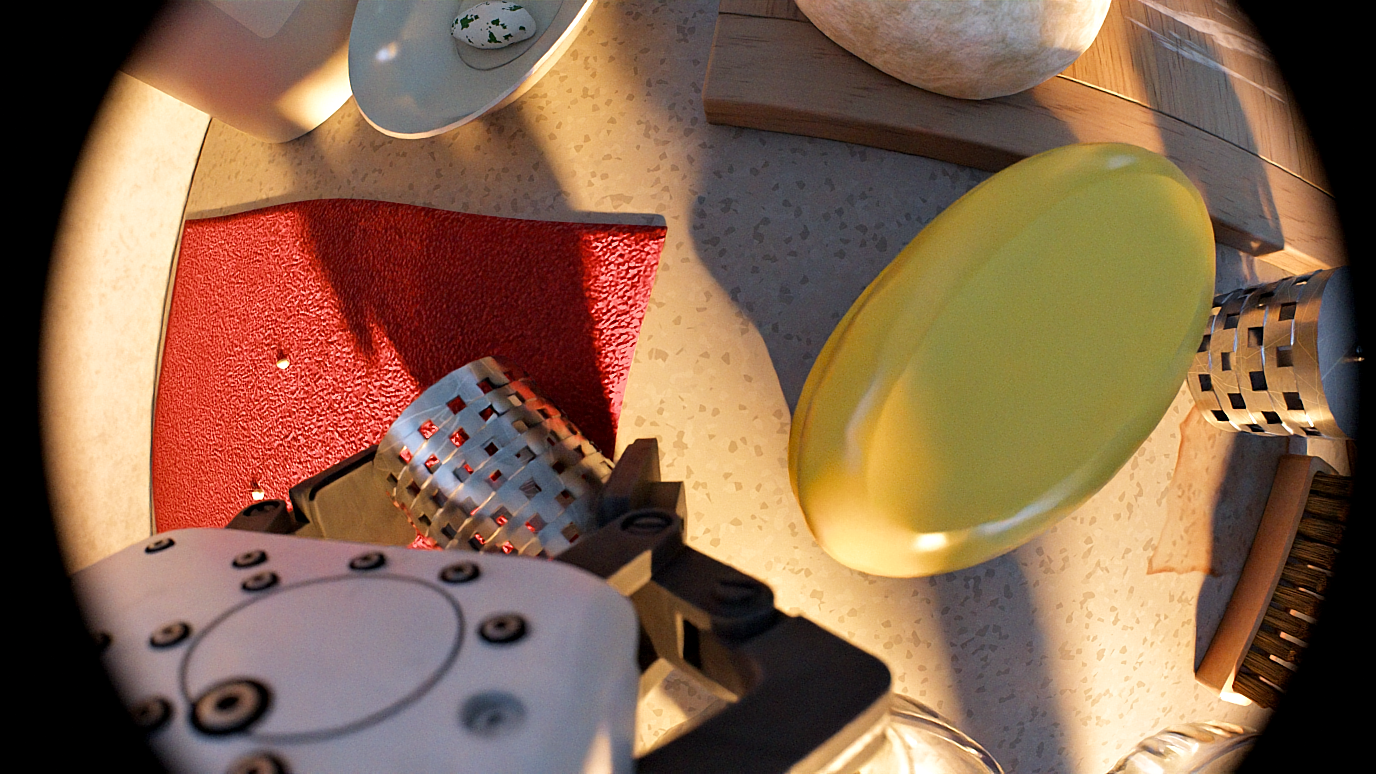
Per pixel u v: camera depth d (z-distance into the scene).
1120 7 0.130
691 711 0.160
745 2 0.146
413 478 0.114
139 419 0.200
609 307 0.164
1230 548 0.139
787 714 0.053
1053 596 0.148
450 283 0.170
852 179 0.158
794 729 0.051
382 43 0.154
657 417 0.164
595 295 0.164
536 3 0.165
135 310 0.190
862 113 0.141
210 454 0.184
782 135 0.161
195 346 0.187
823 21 0.128
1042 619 0.148
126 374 0.189
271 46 0.134
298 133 0.180
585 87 0.169
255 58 0.133
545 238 0.167
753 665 0.063
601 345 0.164
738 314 0.162
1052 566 0.148
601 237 0.165
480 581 0.058
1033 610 0.148
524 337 0.167
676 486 0.119
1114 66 0.131
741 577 0.076
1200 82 0.126
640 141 0.166
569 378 0.165
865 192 0.158
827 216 0.159
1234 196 0.125
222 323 0.185
